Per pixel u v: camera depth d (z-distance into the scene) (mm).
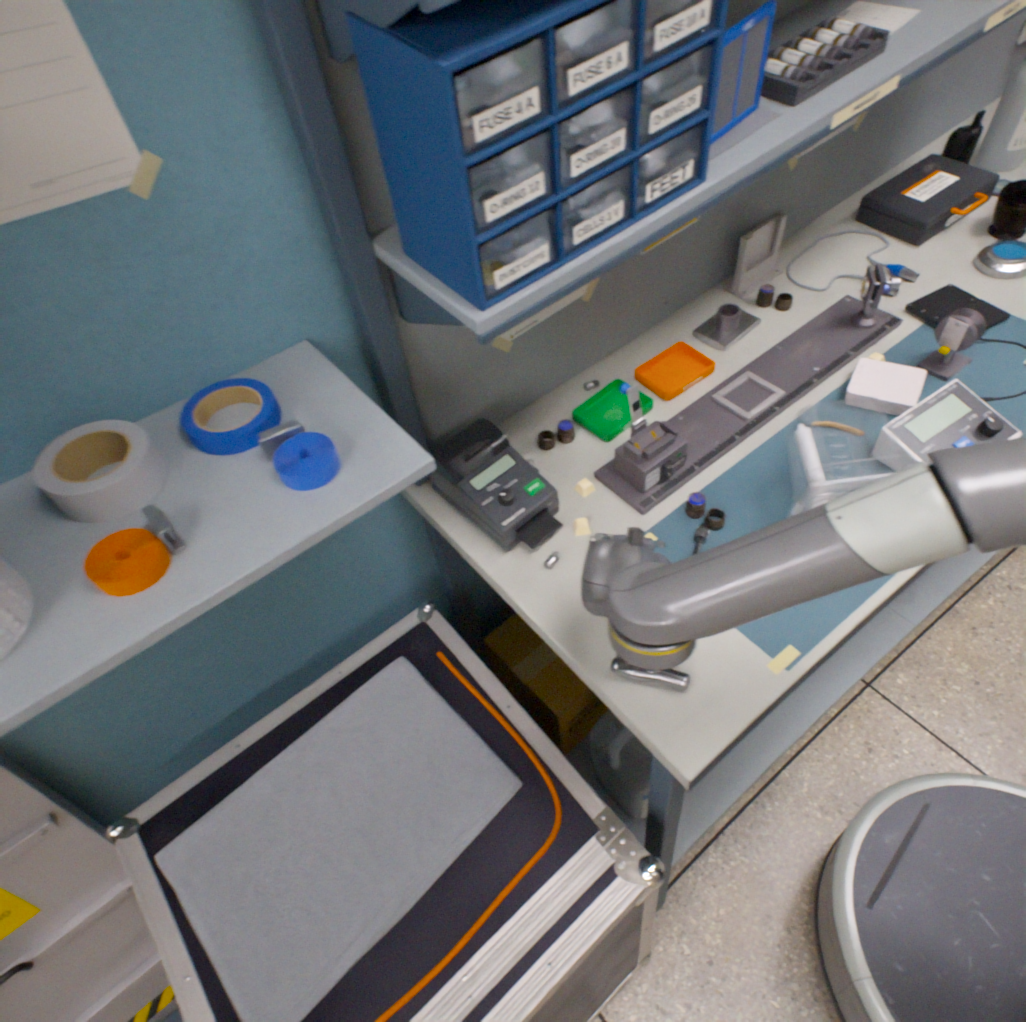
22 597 793
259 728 1312
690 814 1670
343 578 1411
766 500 1226
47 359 878
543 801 1195
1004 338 1413
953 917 1421
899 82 1146
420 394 1215
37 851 1237
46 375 887
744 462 1281
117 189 828
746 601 664
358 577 1437
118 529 867
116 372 931
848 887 1456
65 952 1378
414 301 1026
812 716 1786
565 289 924
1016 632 2040
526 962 1068
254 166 899
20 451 918
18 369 867
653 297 1476
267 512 866
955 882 1453
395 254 960
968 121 1882
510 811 1190
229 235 923
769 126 1072
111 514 870
